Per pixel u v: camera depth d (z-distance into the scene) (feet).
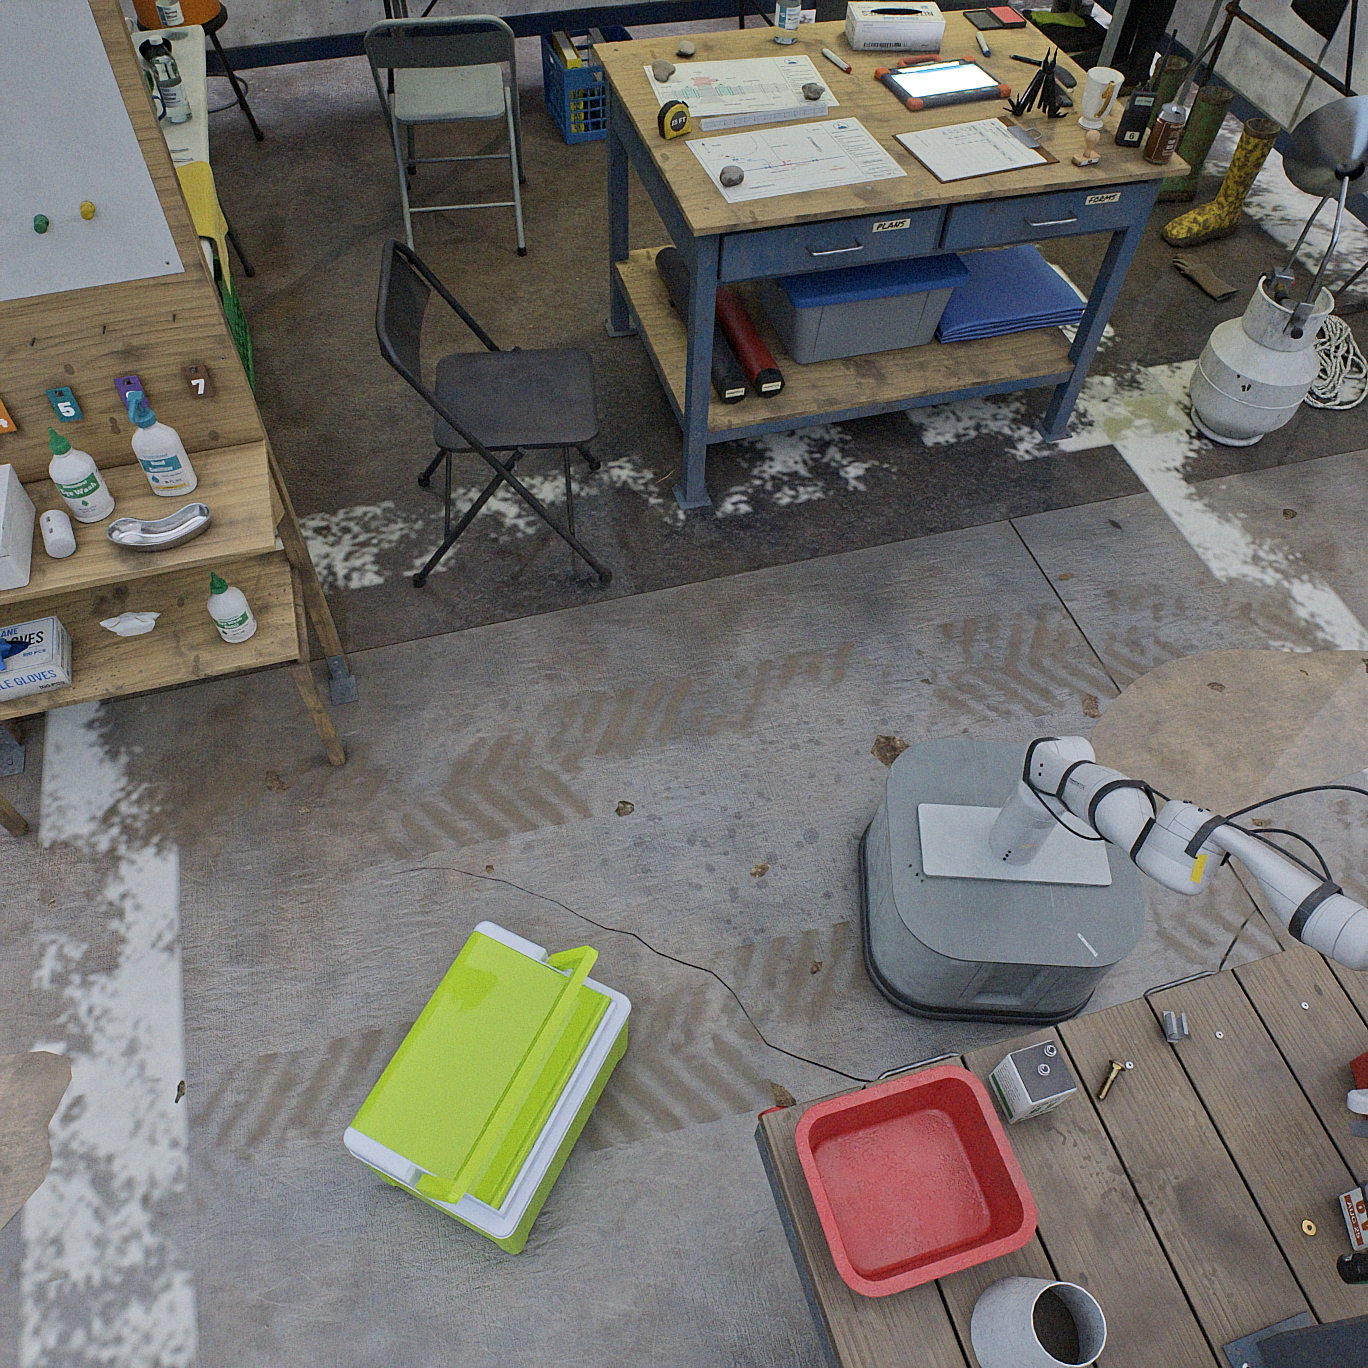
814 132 8.220
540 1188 5.937
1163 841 4.457
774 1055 6.838
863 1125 4.495
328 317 11.261
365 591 9.034
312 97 14.149
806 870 7.615
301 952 7.156
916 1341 4.060
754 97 8.536
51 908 7.282
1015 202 8.053
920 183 7.818
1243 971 4.977
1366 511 9.948
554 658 8.667
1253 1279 4.202
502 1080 5.827
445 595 9.029
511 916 7.352
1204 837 4.337
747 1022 6.957
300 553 7.343
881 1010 7.028
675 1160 6.448
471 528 9.493
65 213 5.097
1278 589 9.325
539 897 7.441
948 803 6.835
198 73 9.442
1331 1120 4.577
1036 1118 4.566
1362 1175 4.442
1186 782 8.119
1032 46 9.292
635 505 9.711
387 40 10.110
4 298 5.330
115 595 7.175
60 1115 6.480
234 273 11.706
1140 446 10.379
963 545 9.526
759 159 7.949
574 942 7.254
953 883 6.506
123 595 7.177
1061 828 6.710
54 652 6.576
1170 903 7.526
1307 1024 4.831
